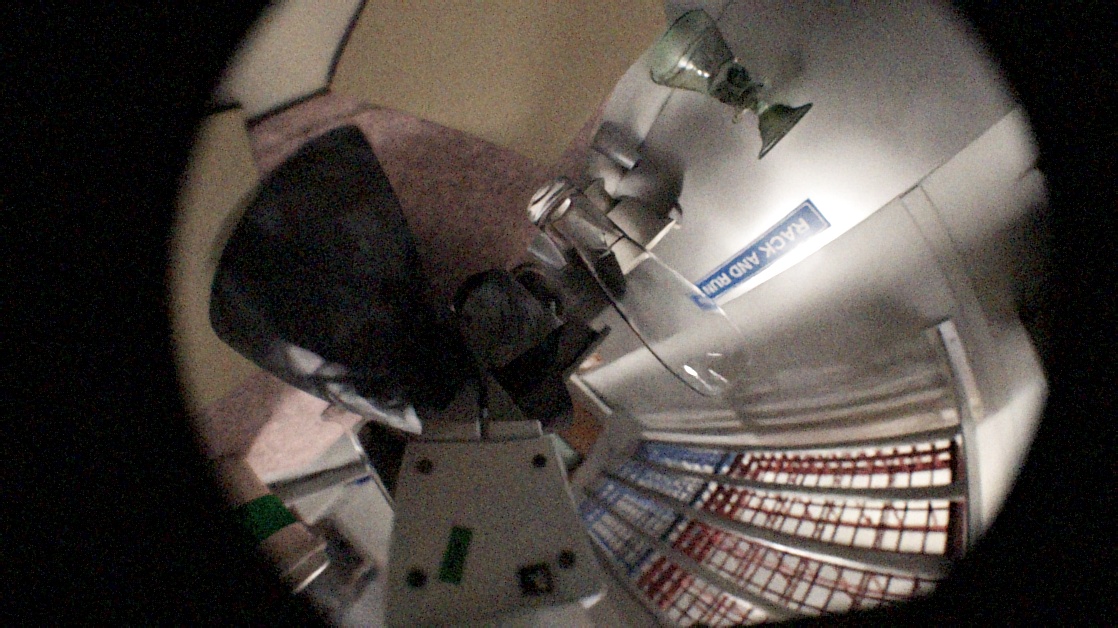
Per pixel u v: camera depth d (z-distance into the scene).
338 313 0.083
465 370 0.179
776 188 0.270
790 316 0.377
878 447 0.305
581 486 0.897
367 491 1.196
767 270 0.337
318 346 0.075
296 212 0.064
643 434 1.092
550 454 0.104
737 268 0.365
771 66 0.198
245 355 0.056
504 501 0.077
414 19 0.057
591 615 1.177
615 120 0.239
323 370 0.076
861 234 0.250
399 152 0.099
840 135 0.196
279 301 0.062
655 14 0.137
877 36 0.123
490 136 0.133
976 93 0.089
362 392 0.090
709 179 0.316
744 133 0.257
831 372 0.376
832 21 0.138
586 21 0.111
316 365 0.074
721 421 0.685
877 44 0.127
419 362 0.122
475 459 0.090
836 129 0.196
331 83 0.052
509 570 0.055
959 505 0.145
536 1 0.084
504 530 0.067
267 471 0.119
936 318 0.221
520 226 0.257
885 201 0.198
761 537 0.314
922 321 0.237
